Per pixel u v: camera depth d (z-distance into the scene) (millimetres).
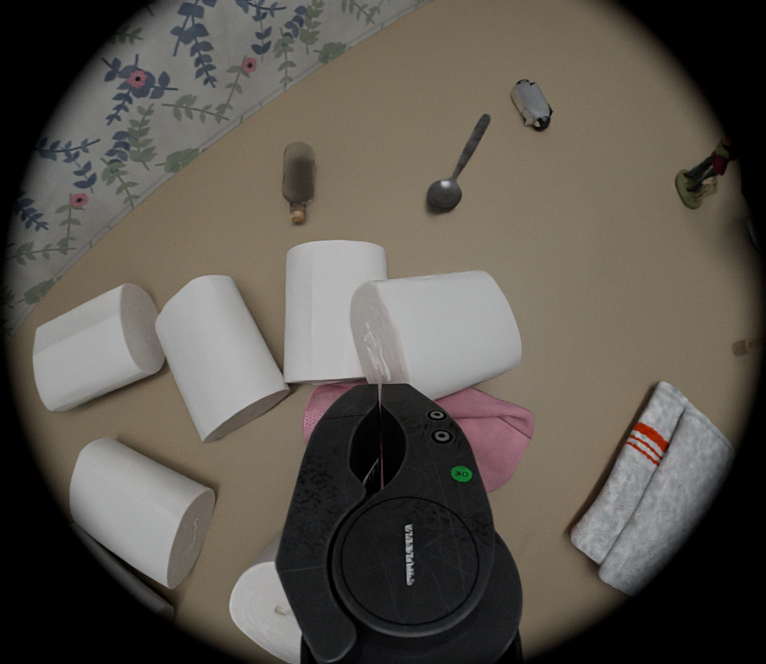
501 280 391
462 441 124
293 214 395
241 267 409
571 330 372
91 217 399
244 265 410
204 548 328
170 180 449
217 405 291
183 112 394
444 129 449
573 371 361
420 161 437
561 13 513
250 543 329
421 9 520
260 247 415
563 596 300
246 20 359
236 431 359
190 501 286
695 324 366
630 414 345
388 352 257
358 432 137
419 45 495
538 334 373
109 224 428
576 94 460
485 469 278
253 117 470
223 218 428
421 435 128
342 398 161
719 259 386
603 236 400
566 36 495
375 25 495
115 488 280
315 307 316
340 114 463
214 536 331
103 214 410
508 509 328
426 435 128
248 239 419
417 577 78
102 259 423
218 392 292
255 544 328
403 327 249
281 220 423
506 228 407
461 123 451
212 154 457
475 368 279
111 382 321
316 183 435
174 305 317
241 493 342
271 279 403
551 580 306
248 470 348
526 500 329
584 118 448
